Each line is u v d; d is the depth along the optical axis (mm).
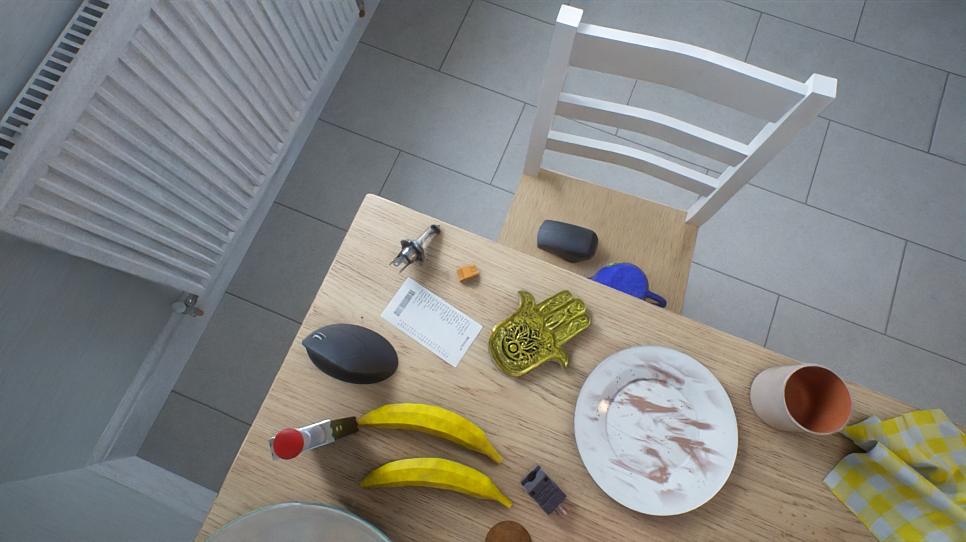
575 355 674
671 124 814
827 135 1567
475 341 678
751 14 1665
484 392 663
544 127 888
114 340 1143
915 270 1470
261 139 1246
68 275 966
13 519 915
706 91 735
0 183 714
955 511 583
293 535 596
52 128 751
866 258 1478
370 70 1621
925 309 1444
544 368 670
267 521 571
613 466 630
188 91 969
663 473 635
